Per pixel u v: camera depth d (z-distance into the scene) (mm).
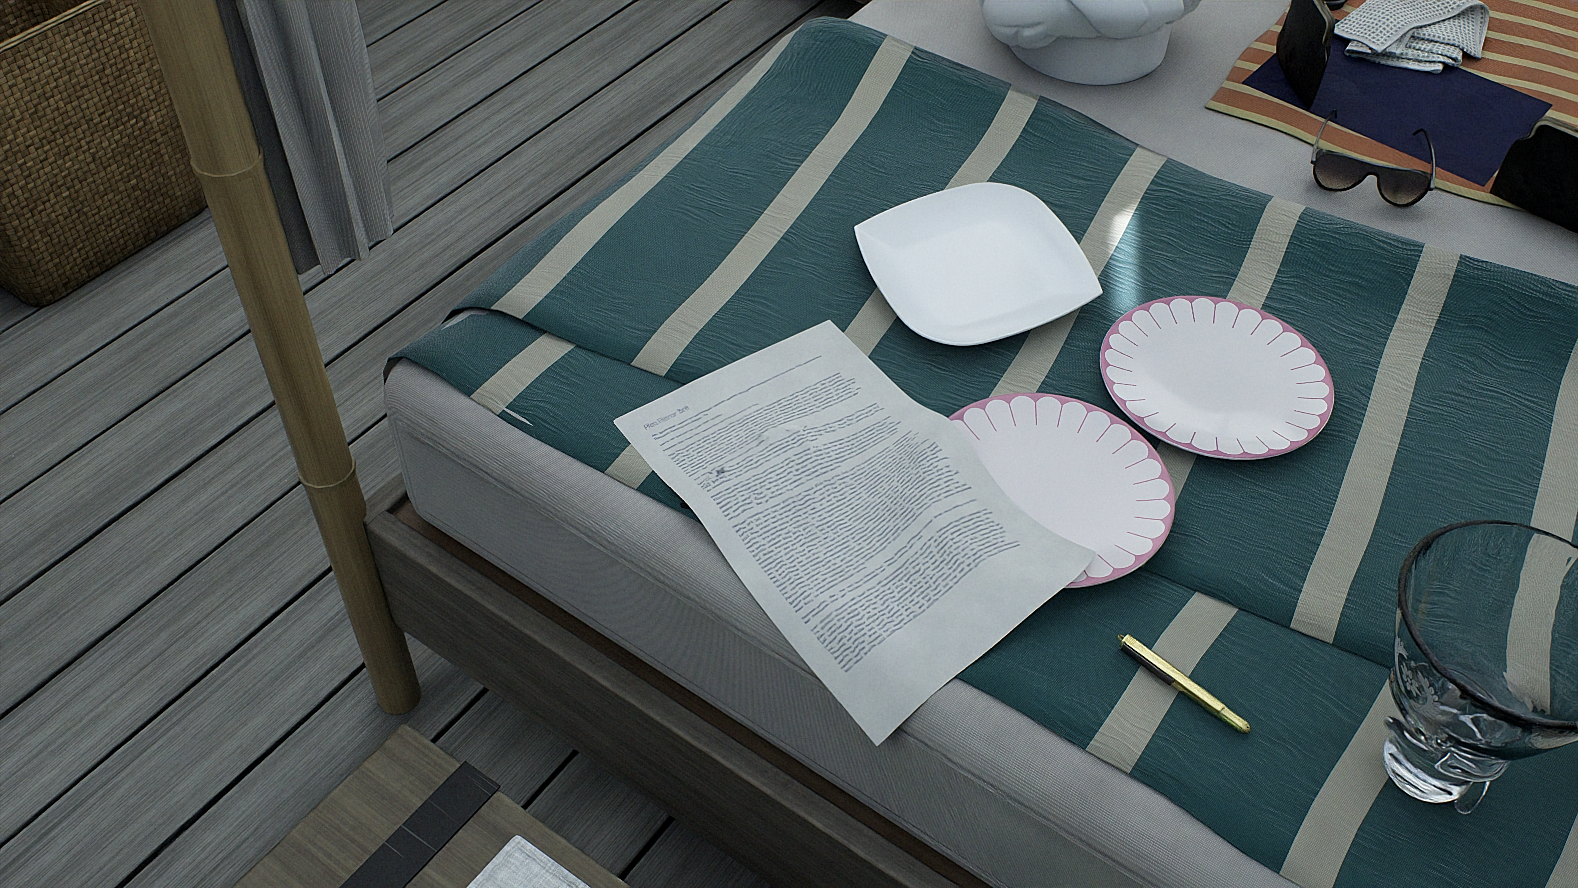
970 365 1369
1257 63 1736
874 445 1291
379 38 2736
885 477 1256
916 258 1460
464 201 2408
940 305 1413
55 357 2135
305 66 1144
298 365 1310
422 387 1345
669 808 1460
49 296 2197
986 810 1145
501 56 2702
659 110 2599
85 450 2013
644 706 1352
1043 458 1277
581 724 1465
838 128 1618
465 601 1451
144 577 1868
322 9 1139
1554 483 1287
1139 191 1537
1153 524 1214
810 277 1448
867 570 1200
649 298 1420
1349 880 1027
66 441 2023
